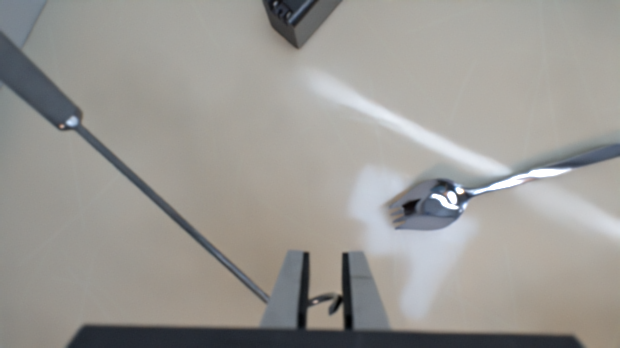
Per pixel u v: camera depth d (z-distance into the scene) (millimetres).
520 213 378
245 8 397
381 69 389
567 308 372
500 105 384
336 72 391
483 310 375
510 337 84
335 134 388
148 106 396
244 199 388
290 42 391
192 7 400
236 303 384
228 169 390
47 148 398
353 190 385
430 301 377
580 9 385
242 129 392
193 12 399
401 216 354
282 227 386
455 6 390
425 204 364
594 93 381
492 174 381
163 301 387
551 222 377
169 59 398
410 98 387
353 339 84
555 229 376
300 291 126
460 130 384
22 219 396
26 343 390
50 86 176
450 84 386
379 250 381
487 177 381
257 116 392
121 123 397
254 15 397
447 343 83
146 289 388
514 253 376
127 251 390
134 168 394
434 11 390
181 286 387
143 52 399
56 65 402
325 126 389
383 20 392
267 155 390
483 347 82
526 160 380
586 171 378
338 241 383
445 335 85
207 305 385
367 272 133
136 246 390
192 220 389
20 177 398
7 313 392
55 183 396
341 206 385
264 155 390
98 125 397
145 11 401
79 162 396
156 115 396
